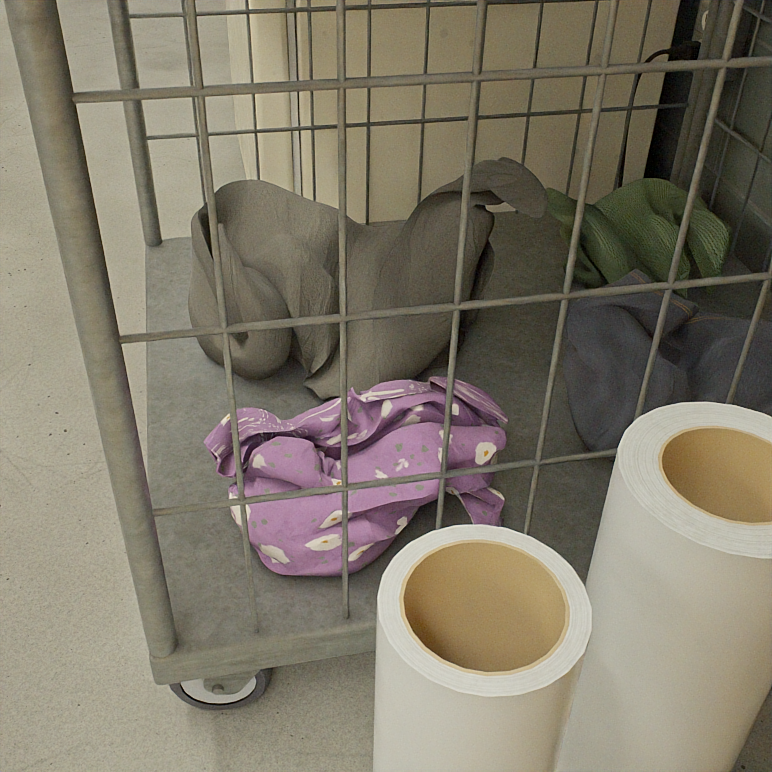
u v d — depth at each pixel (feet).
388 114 4.358
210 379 3.347
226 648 2.436
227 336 1.877
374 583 2.610
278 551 2.557
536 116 4.523
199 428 3.129
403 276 3.426
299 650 2.500
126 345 4.448
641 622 1.688
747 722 1.843
